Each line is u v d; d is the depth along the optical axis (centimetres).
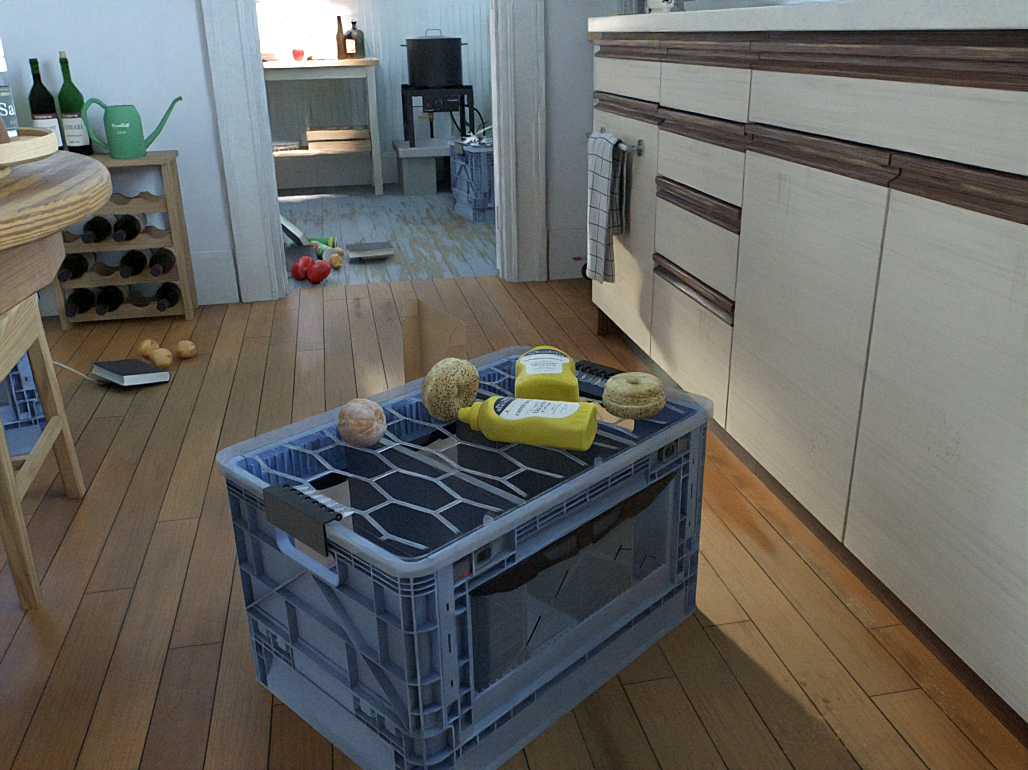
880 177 125.7
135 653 140.4
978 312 108.5
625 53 226.8
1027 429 102.3
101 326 300.6
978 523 112.0
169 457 205.7
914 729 121.9
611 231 235.1
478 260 376.0
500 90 320.0
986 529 110.6
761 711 125.7
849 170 132.8
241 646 141.5
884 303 127.1
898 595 130.3
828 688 129.8
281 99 545.4
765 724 123.3
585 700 128.5
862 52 125.9
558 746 120.4
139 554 167.3
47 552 168.6
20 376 203.9
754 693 129.1
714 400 189.9
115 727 125.4
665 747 119.8
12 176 98.8
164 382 250.5
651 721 124.3
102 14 285.0
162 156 286.6
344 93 551.2
